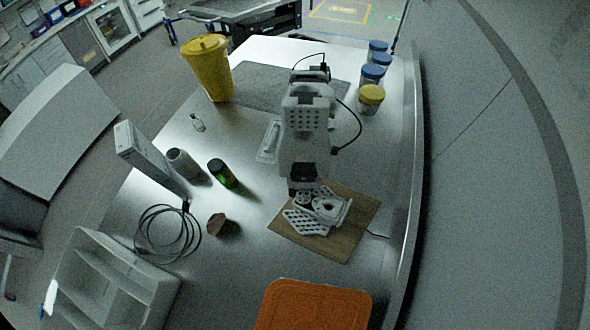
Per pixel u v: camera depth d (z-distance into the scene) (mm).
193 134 523
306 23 2775
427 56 638
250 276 336
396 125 560
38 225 927
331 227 385
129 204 398
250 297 310
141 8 2352
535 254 117
